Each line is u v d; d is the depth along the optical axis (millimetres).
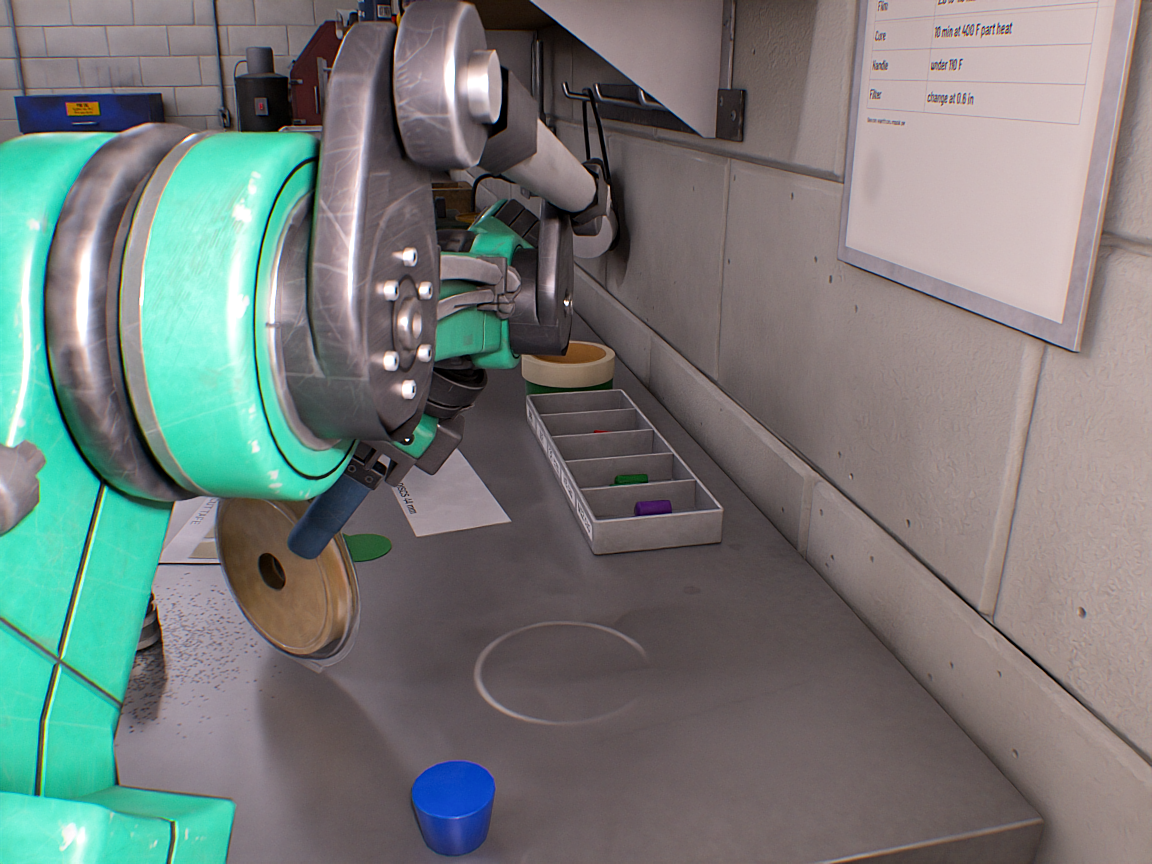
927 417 529
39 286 136
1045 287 416
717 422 863
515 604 625
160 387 134
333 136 137
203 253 131
